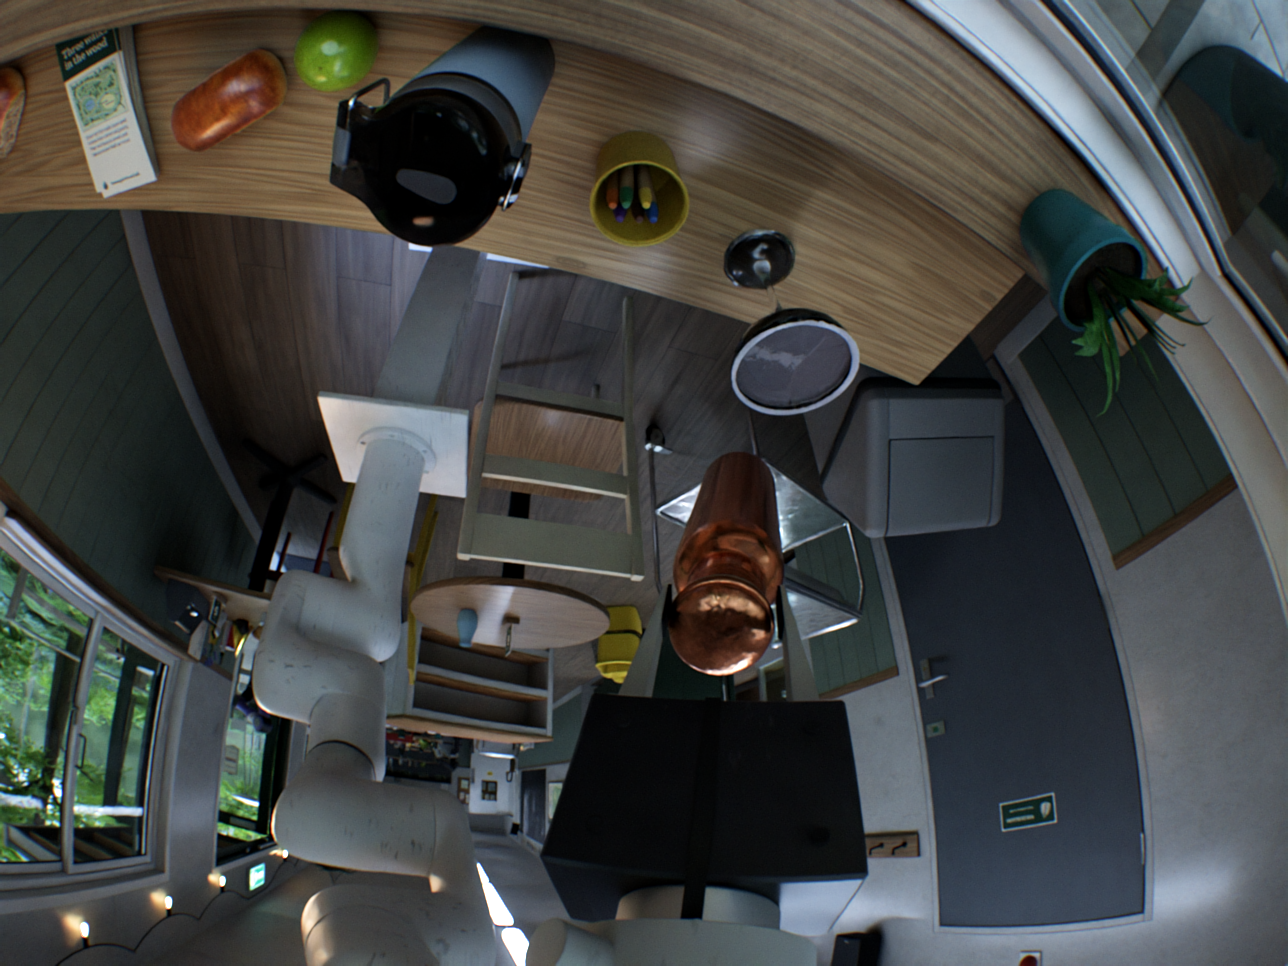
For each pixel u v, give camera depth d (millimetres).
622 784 153
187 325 1454
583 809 145
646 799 147
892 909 1421
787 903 121
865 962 1292
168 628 1653
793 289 555
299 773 370
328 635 548
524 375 1791
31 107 211
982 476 935
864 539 2221
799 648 233
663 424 2027
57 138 264
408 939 206
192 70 281
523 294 1503
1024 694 1277
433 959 196
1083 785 951
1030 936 846
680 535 2803
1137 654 927
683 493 1713
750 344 404
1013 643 1376
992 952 935
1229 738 547
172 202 393
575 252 517
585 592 3483
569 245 510
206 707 2006
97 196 349
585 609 1554
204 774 1882
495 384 1235
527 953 98
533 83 263
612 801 147
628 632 3570
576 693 6301
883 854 1572
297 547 2963
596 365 1760
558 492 1561
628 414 1312
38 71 182
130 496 1339
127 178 330
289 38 289
